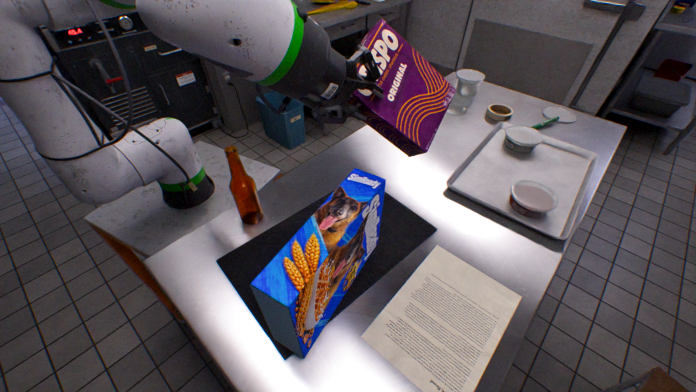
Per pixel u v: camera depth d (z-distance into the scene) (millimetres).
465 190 894
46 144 604
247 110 2659
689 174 2334
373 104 550
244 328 608
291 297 427
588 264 1754
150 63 2096
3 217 1960
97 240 1839
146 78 2123
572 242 1864
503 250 748
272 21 310
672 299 1606
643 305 1581
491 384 543
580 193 873
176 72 2245
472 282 685
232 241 759
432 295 662
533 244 762
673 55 3232
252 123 2765
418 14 2855
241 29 293
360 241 609
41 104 550
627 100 2687
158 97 2236
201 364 1363
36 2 471
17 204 2042
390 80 566
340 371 555
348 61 444
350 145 1053
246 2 285
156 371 1341
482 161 992
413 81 584
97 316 1511
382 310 637
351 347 585
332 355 575
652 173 2338
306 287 446
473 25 2546
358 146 1050
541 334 1471
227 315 627
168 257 724
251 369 556
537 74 2418
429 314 632
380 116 556
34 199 2076
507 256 736
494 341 595
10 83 505
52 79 546
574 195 884
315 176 936
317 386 538
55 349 1401
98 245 1813
